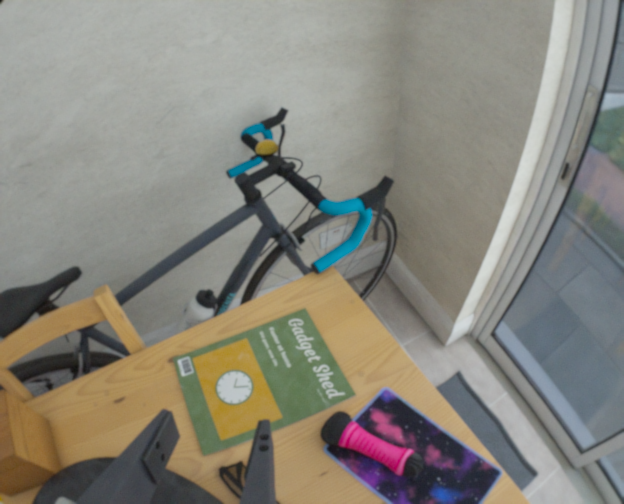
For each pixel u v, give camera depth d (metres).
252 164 1.012
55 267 0.958
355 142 1.223
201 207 1.114
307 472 0.507
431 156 1.148
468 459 0.498
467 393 1.294
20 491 0.395
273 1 0.761
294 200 1.279
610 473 0.903
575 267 1.713
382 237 1.670
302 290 0.763
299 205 1.306
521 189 0.907
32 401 0.555
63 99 0.667
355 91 1.076
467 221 1.103
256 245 0.925
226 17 0.742
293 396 0.598
